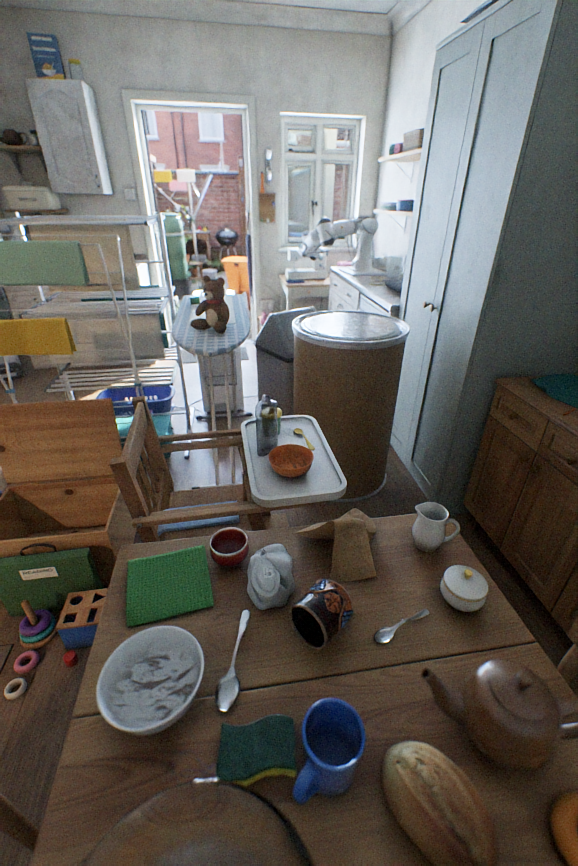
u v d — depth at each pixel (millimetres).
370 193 3923
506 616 771
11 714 1284
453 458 1926
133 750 578
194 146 16852
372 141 3708
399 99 3317
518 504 1608
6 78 3109
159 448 1325
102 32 3067
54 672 1399
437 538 877
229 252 8719
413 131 2661
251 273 4166
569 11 1139
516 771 562
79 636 1442
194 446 1346
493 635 737
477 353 1654
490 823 471
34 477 1787
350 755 570
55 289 2062
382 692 650
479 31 1454
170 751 578
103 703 577
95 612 1592
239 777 531
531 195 1375
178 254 6132
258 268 4088
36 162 3393
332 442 2023
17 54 3053
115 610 772
